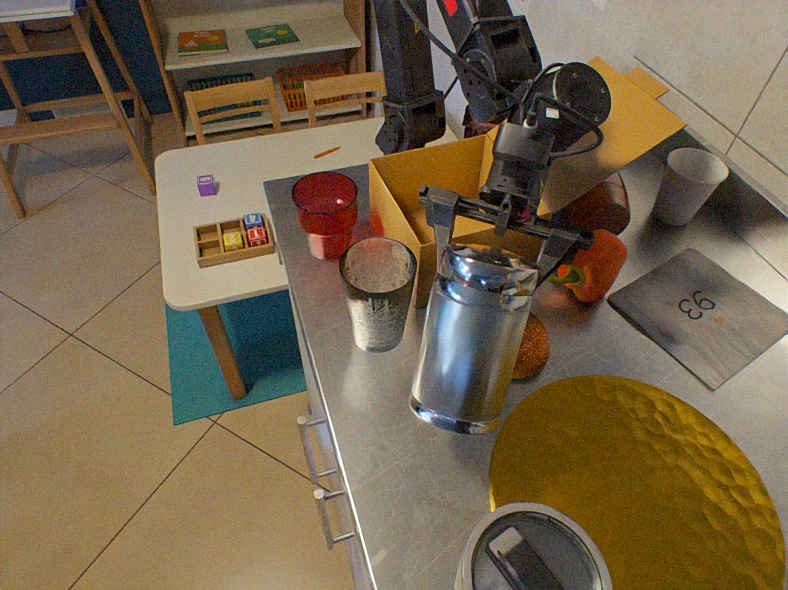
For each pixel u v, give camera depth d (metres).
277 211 0.788
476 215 0.530
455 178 0.773
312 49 2.267
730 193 0.777
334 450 0.560
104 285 1.866
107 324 1.757
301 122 2.560
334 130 1.629
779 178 0.720
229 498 1.402
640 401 0.587
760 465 0.551
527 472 0.532
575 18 1.044
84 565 1.290
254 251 1.257
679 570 0.477
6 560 1.293
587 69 0.483
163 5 2.232
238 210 1.380
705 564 0.481
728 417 0.586
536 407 0.579
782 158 0.710
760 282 0.719
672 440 0.558
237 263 1.258
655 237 0.771
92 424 1.527
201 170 1.485
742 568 0.479
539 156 0.442
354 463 0.542
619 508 0.511
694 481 0.530
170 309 1.798
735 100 0.756
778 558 0.485
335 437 0.559
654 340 0.652
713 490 0.525
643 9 0.878
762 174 0.742
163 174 1.469
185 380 1.622
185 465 1.456
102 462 1.456
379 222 0.725
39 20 1.942
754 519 0.507
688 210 0.759
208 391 1.599
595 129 0.425
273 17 2.401
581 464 0.539
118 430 1.517
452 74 1.648
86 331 1.737
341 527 1.134
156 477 1.433
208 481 1.429
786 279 0.724
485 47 0.520
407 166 0.725
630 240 0.766
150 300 1.828
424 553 0.488
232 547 1.324
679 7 0.811
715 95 0.785
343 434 0.562
